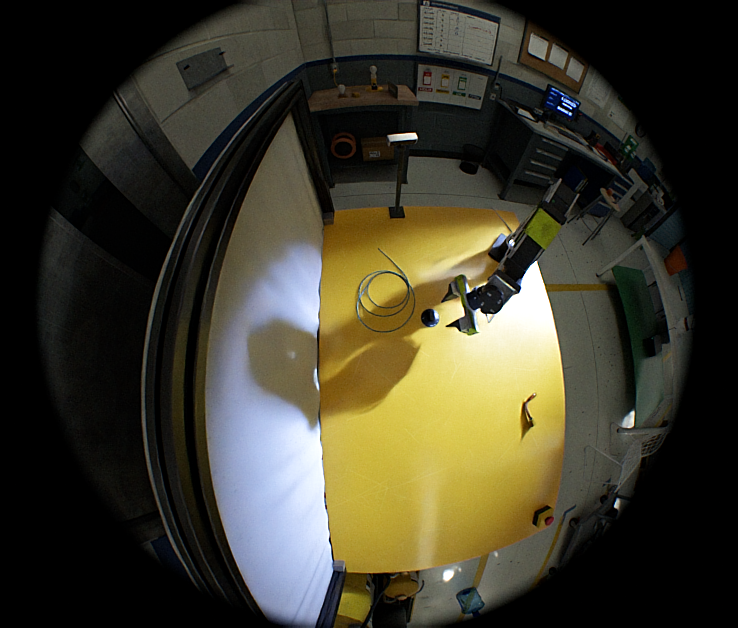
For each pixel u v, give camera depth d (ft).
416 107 4.952
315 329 2.191
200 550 0.178
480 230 2.592
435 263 2.451
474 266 2.412
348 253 2.562
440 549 1.282
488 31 1.714
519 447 1.660
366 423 1.919
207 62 0.782
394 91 3.521
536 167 4.467
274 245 1.276
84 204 0.377
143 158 0.747
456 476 1.644
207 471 0.362
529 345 2.040
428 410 1.922
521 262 1.429
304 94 1.226
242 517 0.524
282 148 1.289
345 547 1.380
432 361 2.084
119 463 0.462
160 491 0.235
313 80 3.948
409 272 2.429
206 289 0.506
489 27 1.560
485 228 2.602
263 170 1.053
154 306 0.421
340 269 2.494
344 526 1.502
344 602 0.959
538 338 2.055
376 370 2.092
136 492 0.466
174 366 0.360
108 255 0.657
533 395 1.808
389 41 2.768
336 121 5.497
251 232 0.987
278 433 1.094
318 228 2.423
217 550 0.233
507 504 1.408
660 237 2.019
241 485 0.621
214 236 0.565
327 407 1.992
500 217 2.654
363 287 2.399
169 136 0.885
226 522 0.430
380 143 5.535
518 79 3.002
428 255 2.492
